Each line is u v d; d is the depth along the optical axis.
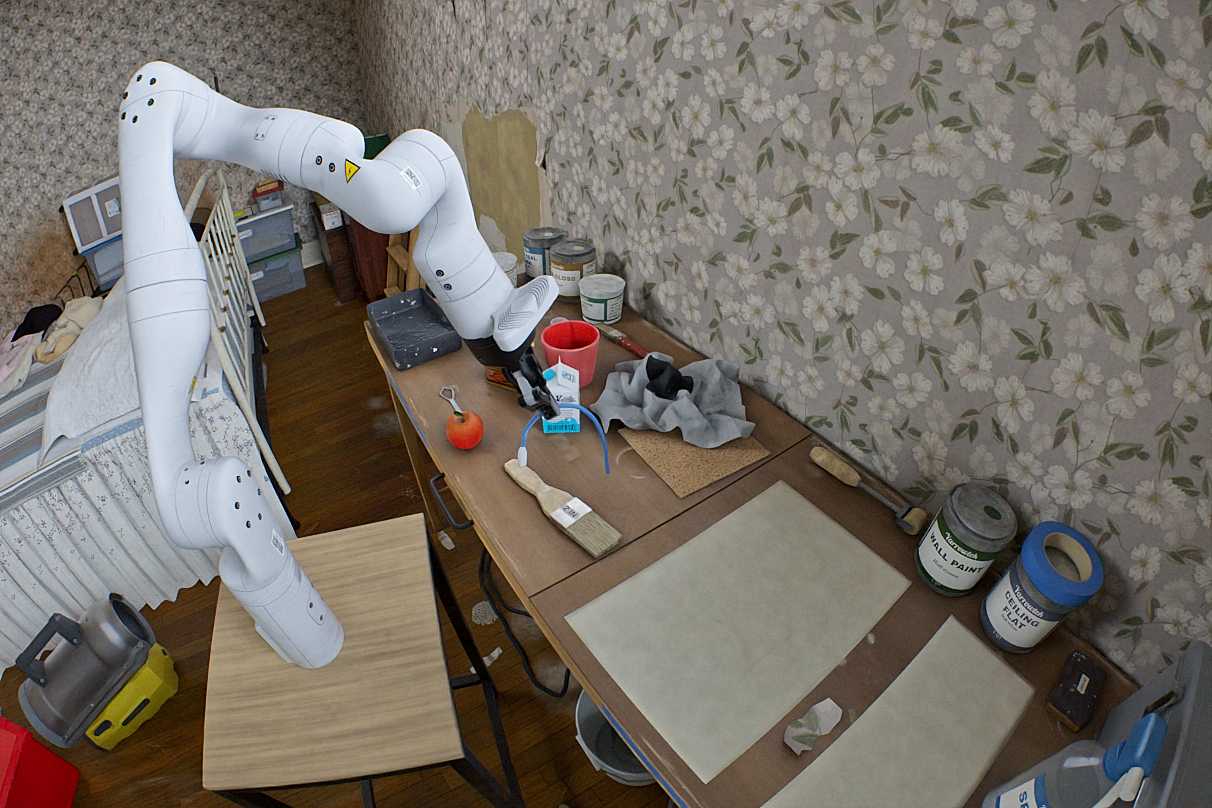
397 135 2.555
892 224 0.668
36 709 0.645
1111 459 0.501
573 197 1.323
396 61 2.193
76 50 1.524
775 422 0.923
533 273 1.311
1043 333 0.539
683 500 0.773
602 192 1.211
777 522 0.743
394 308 1.190
